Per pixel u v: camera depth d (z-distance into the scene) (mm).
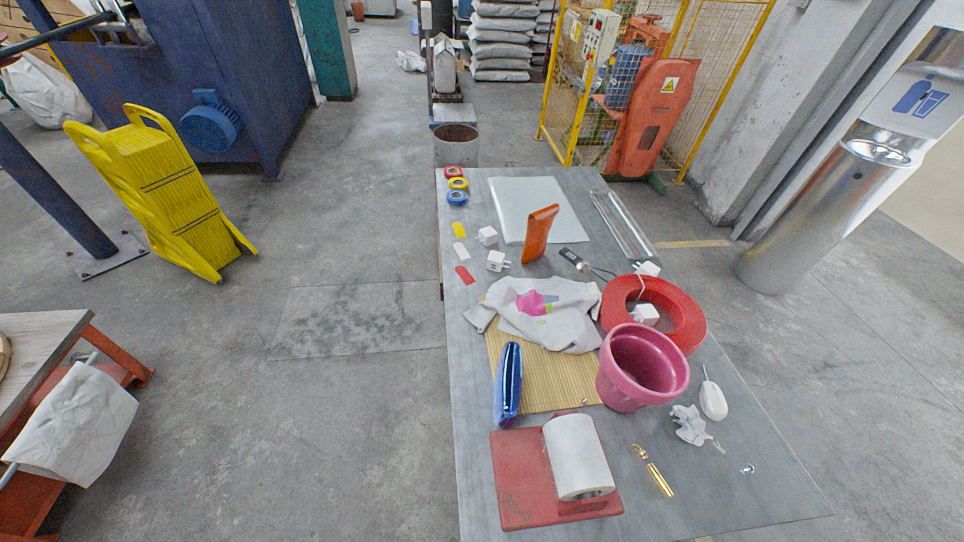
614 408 639
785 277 1926
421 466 1299
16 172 1533
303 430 1364
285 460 1287
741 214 2394
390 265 2025
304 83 3271
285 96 2817
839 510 1275
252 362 1552
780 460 605
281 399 1444
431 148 3065
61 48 1890
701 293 2009
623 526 525
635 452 600
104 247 1889
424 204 2469
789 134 1996
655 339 639
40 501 1081
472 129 2460
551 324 763
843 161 1553
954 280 2216
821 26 1750
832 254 2332
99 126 3003
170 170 1549
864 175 1509
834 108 1742
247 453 1296
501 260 870
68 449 1030
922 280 2198
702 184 2725
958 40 1348
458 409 635
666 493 550
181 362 1533
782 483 579
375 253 2089
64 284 1796
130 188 1541
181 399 1421
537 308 781
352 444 1338
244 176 2589
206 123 2079
